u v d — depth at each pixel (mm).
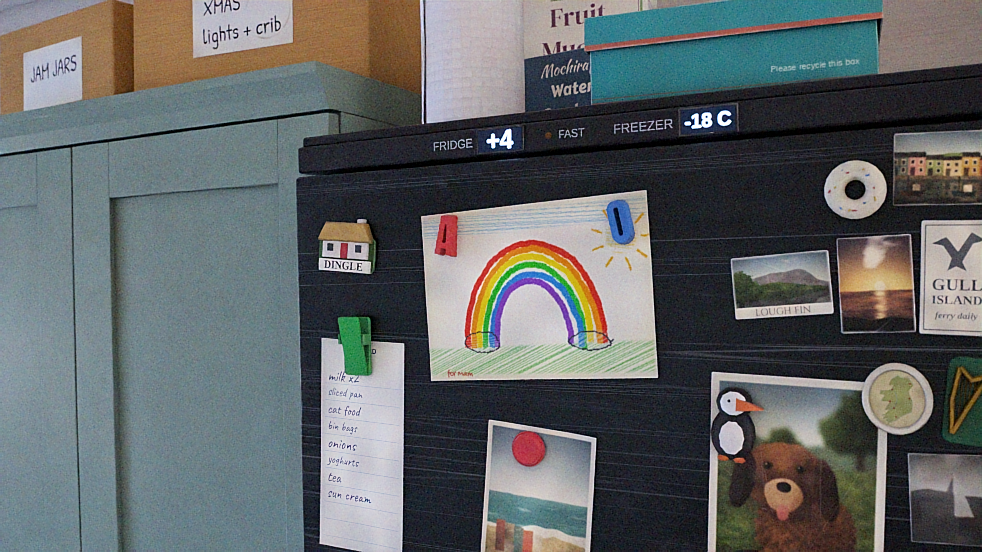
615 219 688
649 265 683
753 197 646
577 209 711
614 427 698
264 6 1152
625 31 797
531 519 733
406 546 792
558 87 1058
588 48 810
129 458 1144
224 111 1041
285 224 1005
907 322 595
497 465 747
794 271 630
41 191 1210
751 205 647
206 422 1078
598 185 702
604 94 810
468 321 758
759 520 646
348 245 809
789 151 633
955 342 584
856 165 600
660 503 681
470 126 770
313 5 1122
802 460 631
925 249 590
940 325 586
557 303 720
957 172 580
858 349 613
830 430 622
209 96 1036
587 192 707
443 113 924
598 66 811
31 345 1237
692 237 667
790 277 631
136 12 1245
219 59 1184
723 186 656
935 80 599
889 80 612
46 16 2098
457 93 916
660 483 681
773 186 639
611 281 698
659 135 685
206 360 1077
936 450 590
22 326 1246
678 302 673
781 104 641
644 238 685
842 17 725
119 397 1152
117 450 1150
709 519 663
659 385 681
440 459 774
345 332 802
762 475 645
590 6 1156
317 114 982
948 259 583
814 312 624
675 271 674
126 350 1144
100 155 1152
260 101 1011
